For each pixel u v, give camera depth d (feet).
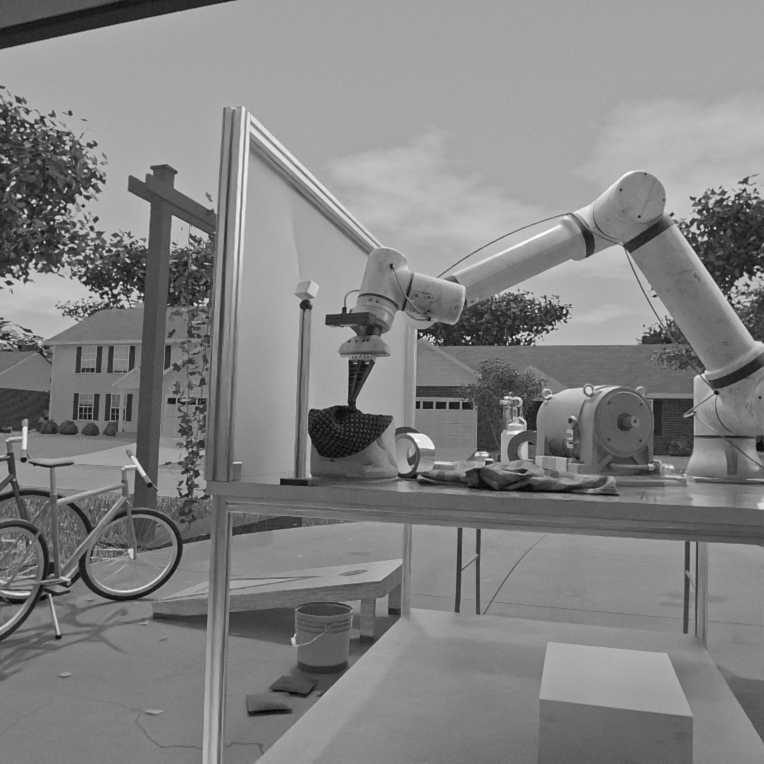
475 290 5.744
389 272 5.224
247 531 22.952
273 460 5.416
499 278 5.763
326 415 4.771
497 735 5.366
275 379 5.442
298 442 4.375
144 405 19.132
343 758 4.910
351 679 6.541
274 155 5.107
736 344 5.306
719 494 4.412
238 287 4.563
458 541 9.883
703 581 8.270
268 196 5.286
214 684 4.323
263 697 7.608
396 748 5.097
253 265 5.053
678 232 5.386
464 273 5.772
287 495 4.249
